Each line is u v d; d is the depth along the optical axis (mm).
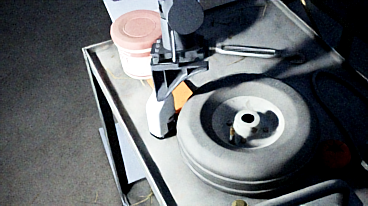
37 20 2543
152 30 1023
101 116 1278
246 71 1077
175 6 732
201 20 751
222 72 1080
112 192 1766
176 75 861
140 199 1529
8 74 2257
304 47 1122
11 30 2495
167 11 739
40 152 1918
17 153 1922
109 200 1743
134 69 1059
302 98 894
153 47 873
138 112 1010
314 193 637
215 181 832
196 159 831
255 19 1207
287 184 827
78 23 2502
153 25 1036
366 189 848
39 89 2173
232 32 1177
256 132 877
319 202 689
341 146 859
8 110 2092
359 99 998
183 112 894
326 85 1032
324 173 876
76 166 1859
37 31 2476
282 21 1195
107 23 2487
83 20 2518
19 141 1965
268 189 822
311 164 854
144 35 1013
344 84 1030
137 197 1534
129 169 1818
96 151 1904
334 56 1091
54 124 2018
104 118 1328
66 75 2227
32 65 2291
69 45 2380
